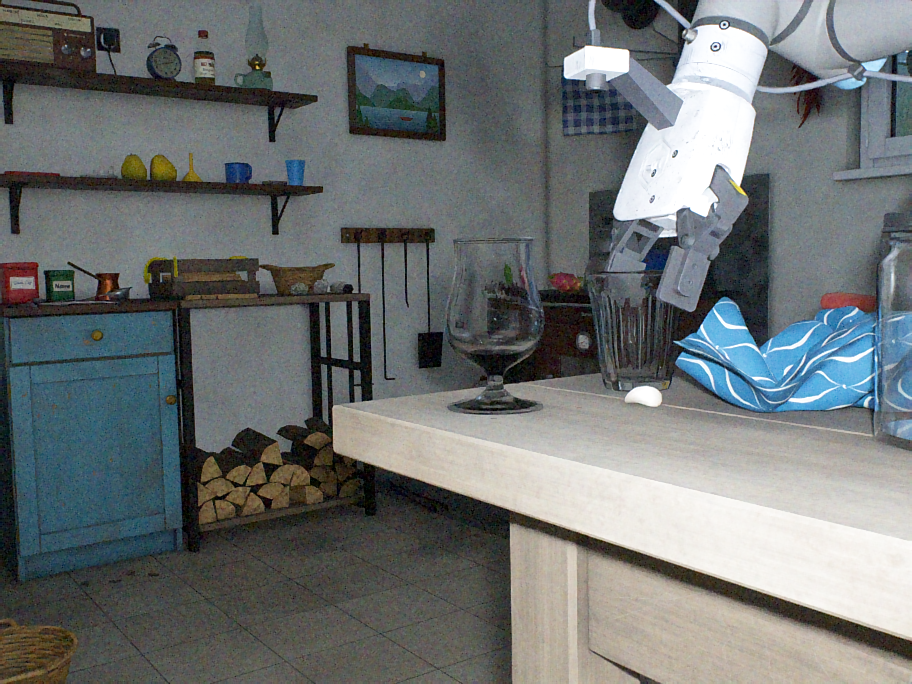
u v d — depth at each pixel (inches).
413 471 22.29
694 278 25.77
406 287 148.19
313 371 140.19
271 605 95.78
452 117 153.95
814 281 124.45
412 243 150.62
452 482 20.96
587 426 21.45
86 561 109.01
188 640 87.16
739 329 24.90
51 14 111.00
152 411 111.06
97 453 107.52
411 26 148.21
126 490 109.74
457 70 154.03
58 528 105.41
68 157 118.62
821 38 28.18
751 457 17.78
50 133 117.19
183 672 80.27
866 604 12.86
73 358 105.10
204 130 129.01
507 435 20.52
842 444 18.84
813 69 29.53
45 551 104.45
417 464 22.12
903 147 115.48
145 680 78.85
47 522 104.67
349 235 142.67
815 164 123.21
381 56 144.31
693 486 15.59
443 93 151.57
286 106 134.57
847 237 120.15
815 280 124.31
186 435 112.91
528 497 18.77
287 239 137.41
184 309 111.86
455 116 154.30
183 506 115.74
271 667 80.94
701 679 20.03
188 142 127.76
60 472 105.20
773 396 21.17
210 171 129.85
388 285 148.33
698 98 26.66
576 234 161.57
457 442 20.70
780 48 28.89
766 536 14.14
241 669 80.65
